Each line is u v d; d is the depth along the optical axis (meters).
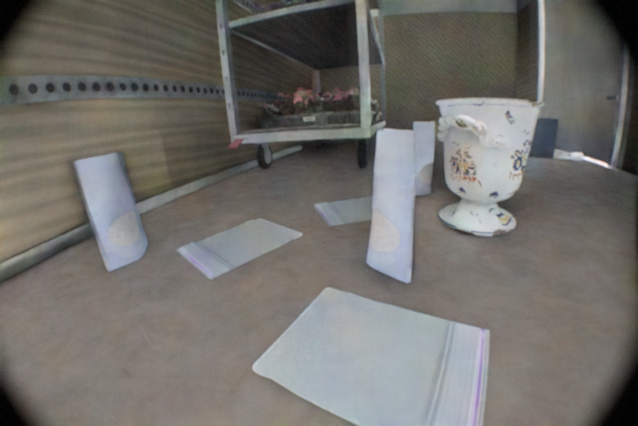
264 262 0.426
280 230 0.546
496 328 0.250
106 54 0.677
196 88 1.086
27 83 0.473
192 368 0.233
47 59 0.512
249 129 1.549
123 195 0.435
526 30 1.724
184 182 1.077
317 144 2.302
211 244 0.502
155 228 0.604
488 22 1.947
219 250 0.475
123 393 0.200
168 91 0.939
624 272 0.289
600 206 0.538
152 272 0.410
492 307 0.281
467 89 2.226
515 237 0.436
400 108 2.476
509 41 1.949
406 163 0.304
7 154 0.459
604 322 0.220
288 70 2.037
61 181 0.602
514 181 0.420
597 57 0.994
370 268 0.388
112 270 0.418
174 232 0.572
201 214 0.680
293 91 2.164
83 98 0.629
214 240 0.519
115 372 0.222
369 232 0.508
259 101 1.638
